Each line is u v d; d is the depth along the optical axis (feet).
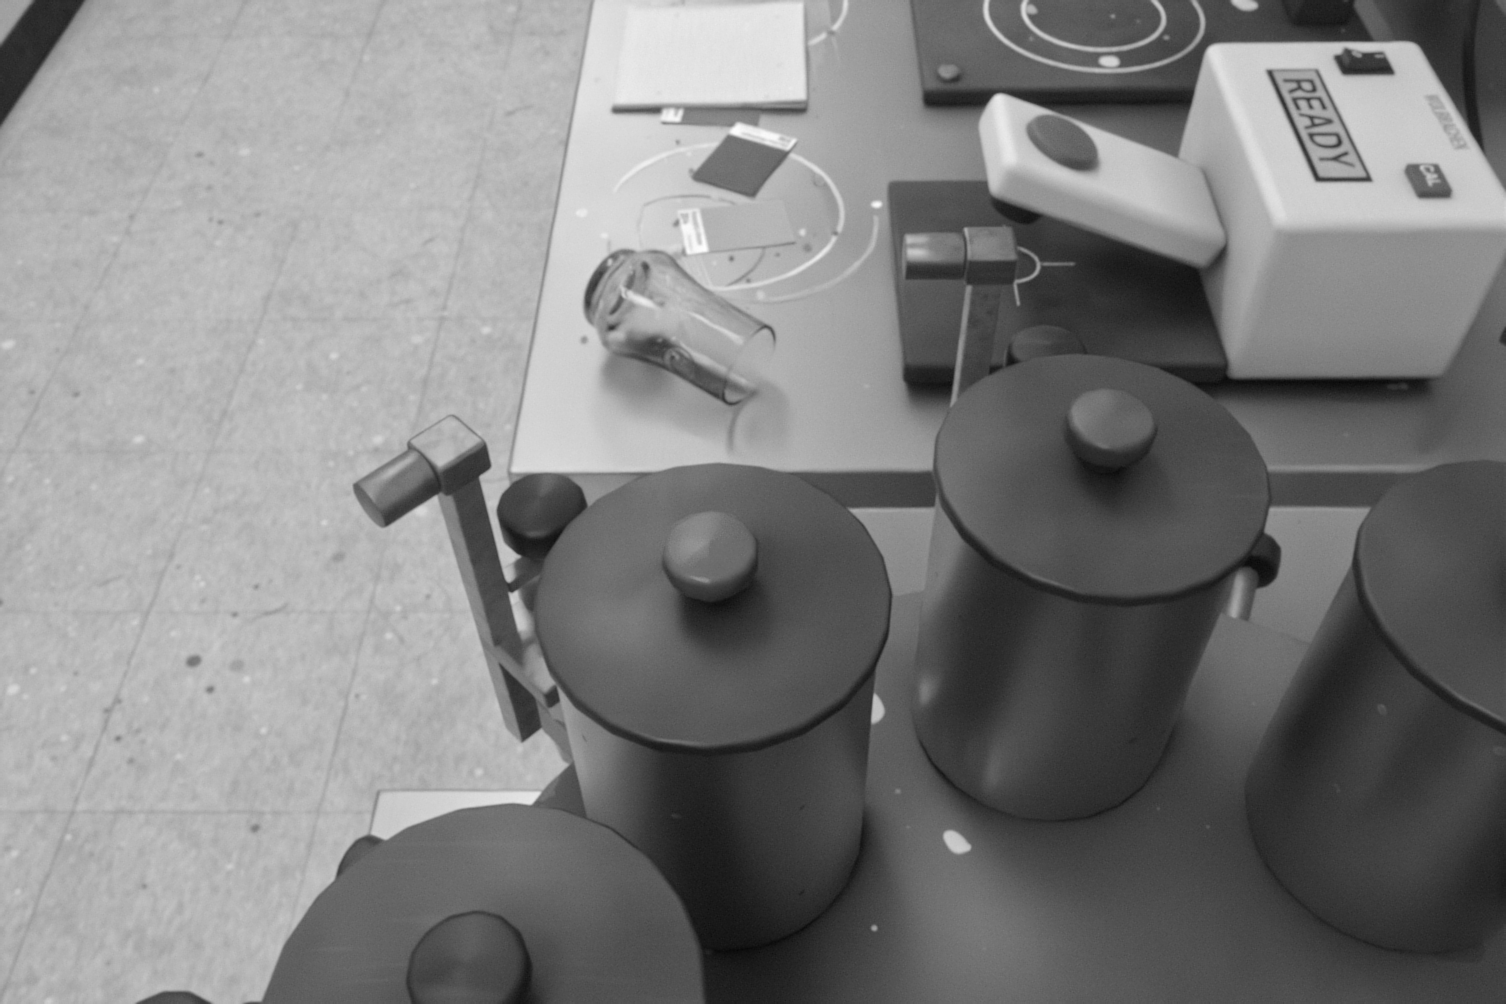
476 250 7.737
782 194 3.128
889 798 1.798
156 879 5.194
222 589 6.129
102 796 5.436
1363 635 1.407
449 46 9.222
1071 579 1.392
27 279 7.621
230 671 5.830
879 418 2.640
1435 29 3.314
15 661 5.881
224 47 9.255
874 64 3.494
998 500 1.462
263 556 6.254
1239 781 1.807
